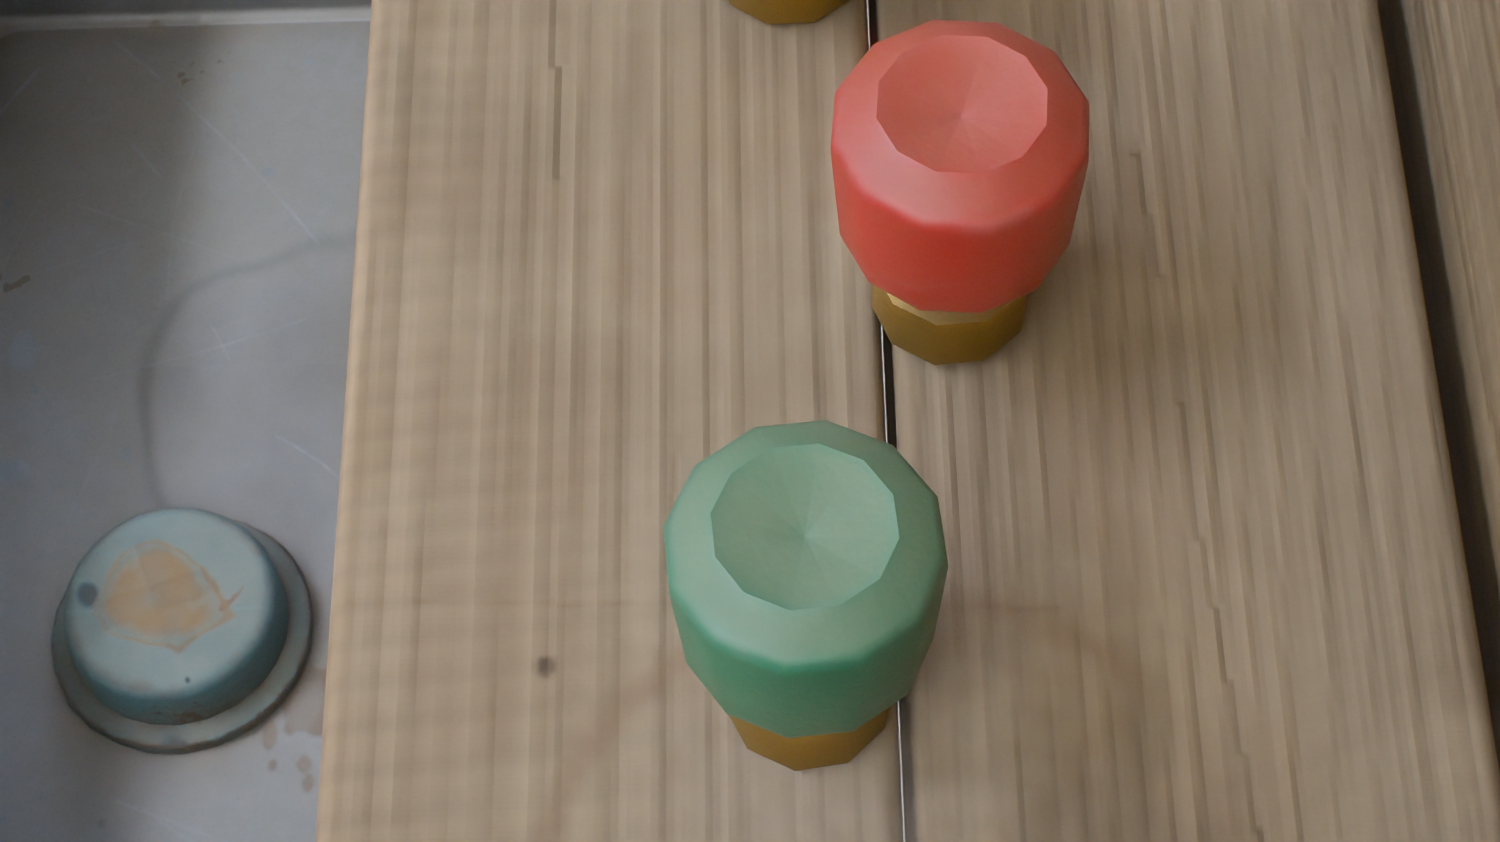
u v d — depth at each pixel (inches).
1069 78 15.73
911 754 15.87
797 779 15.68
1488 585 16.82
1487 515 16.81
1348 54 18.09
